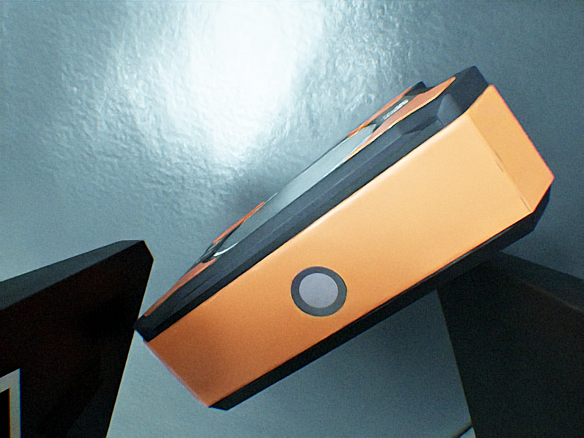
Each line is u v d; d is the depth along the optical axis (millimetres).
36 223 171
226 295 80
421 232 70
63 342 68
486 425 76
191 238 160
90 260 82
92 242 169
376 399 170
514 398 66
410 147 66
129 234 165
